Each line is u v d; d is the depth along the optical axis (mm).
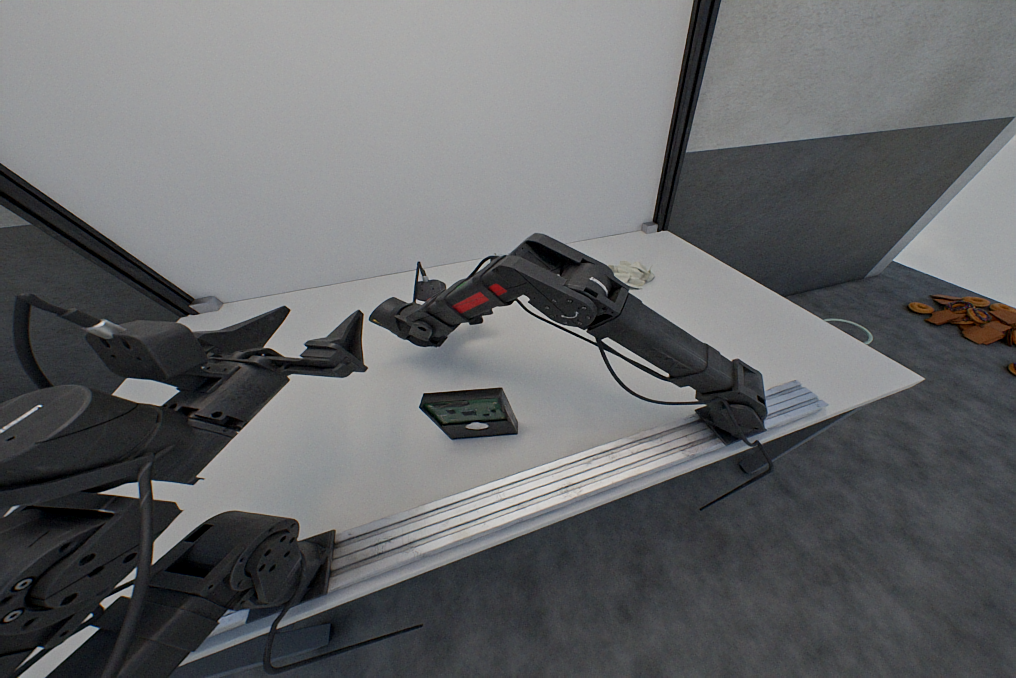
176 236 701
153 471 213
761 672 748
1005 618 805
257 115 600
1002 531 950
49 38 470
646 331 347
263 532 288
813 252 1648
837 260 1782
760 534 965
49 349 882
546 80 705
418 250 911
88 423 184
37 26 460
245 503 442
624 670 758
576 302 315
